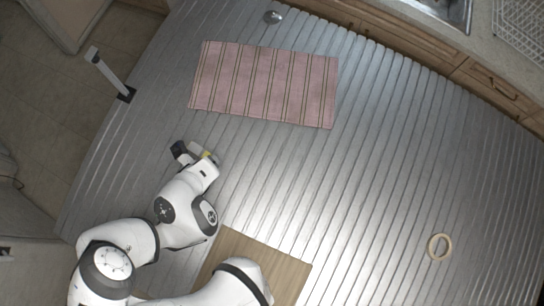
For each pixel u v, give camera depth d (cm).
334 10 139.7
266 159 117.0
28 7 151.1
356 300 106.9
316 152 117.6
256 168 116.4
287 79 123.0
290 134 119.0
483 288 106.3
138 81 123.3
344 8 135.4
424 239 111.0
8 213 136.5
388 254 110.1
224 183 116.0
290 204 113.8
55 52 215.4
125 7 222.3
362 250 110.5
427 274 108.3
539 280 105.7
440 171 116.2
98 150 117.6
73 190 114.3
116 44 215.4
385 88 123.0
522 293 104.9
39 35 219.6
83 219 112.1
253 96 121.5
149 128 119.3
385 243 110.9
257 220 112.7
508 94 126.3
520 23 114.3
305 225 112.3
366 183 115.3
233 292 68.2
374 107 122.5
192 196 88.5
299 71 123.7
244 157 117.2
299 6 148.8
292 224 112.4
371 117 121.7
